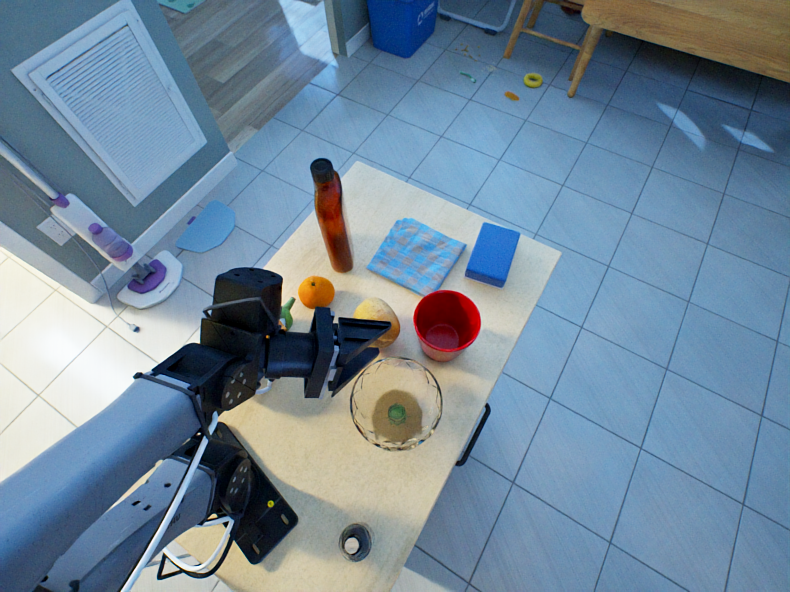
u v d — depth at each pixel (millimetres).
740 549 1273
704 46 1681
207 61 2466
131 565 331
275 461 580
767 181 1938
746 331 1599
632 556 1273
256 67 2428
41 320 1697
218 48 2522
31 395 1553
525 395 1507
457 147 2089
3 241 1329
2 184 1267
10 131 1223
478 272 680
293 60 2450
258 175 2036
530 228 1848
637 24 1744
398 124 2177
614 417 1463
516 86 2292
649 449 1412
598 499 1346
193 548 534
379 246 743
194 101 1706
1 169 1193
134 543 334
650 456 1402
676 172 1977
